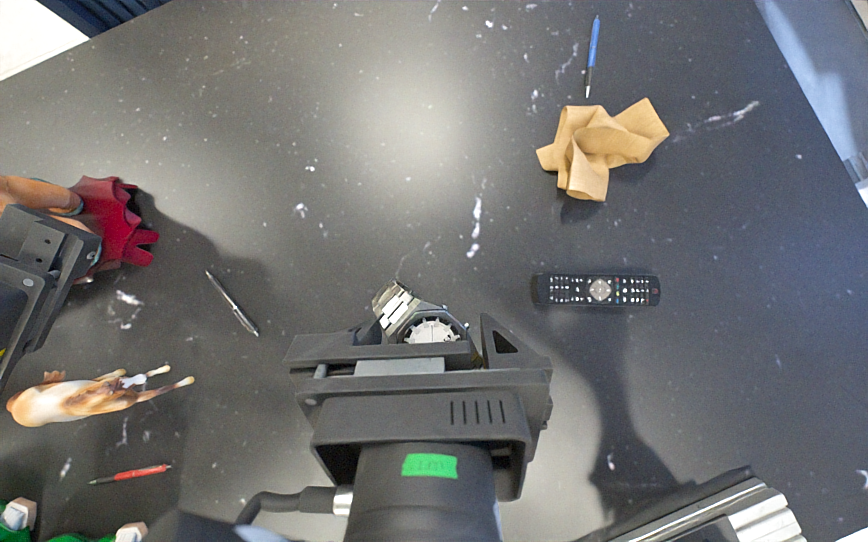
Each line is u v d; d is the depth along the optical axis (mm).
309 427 493
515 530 474
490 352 166
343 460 144
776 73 497
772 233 485
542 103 507
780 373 473
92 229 482
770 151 491
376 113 516
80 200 471
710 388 476
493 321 186
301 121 519
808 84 1193
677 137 497
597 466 475
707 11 506
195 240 515
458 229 501
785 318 477
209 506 492
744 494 451
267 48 528
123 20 662
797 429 469
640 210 493
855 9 1205
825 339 474
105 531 495
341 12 527
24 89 539
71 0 594
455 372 128
